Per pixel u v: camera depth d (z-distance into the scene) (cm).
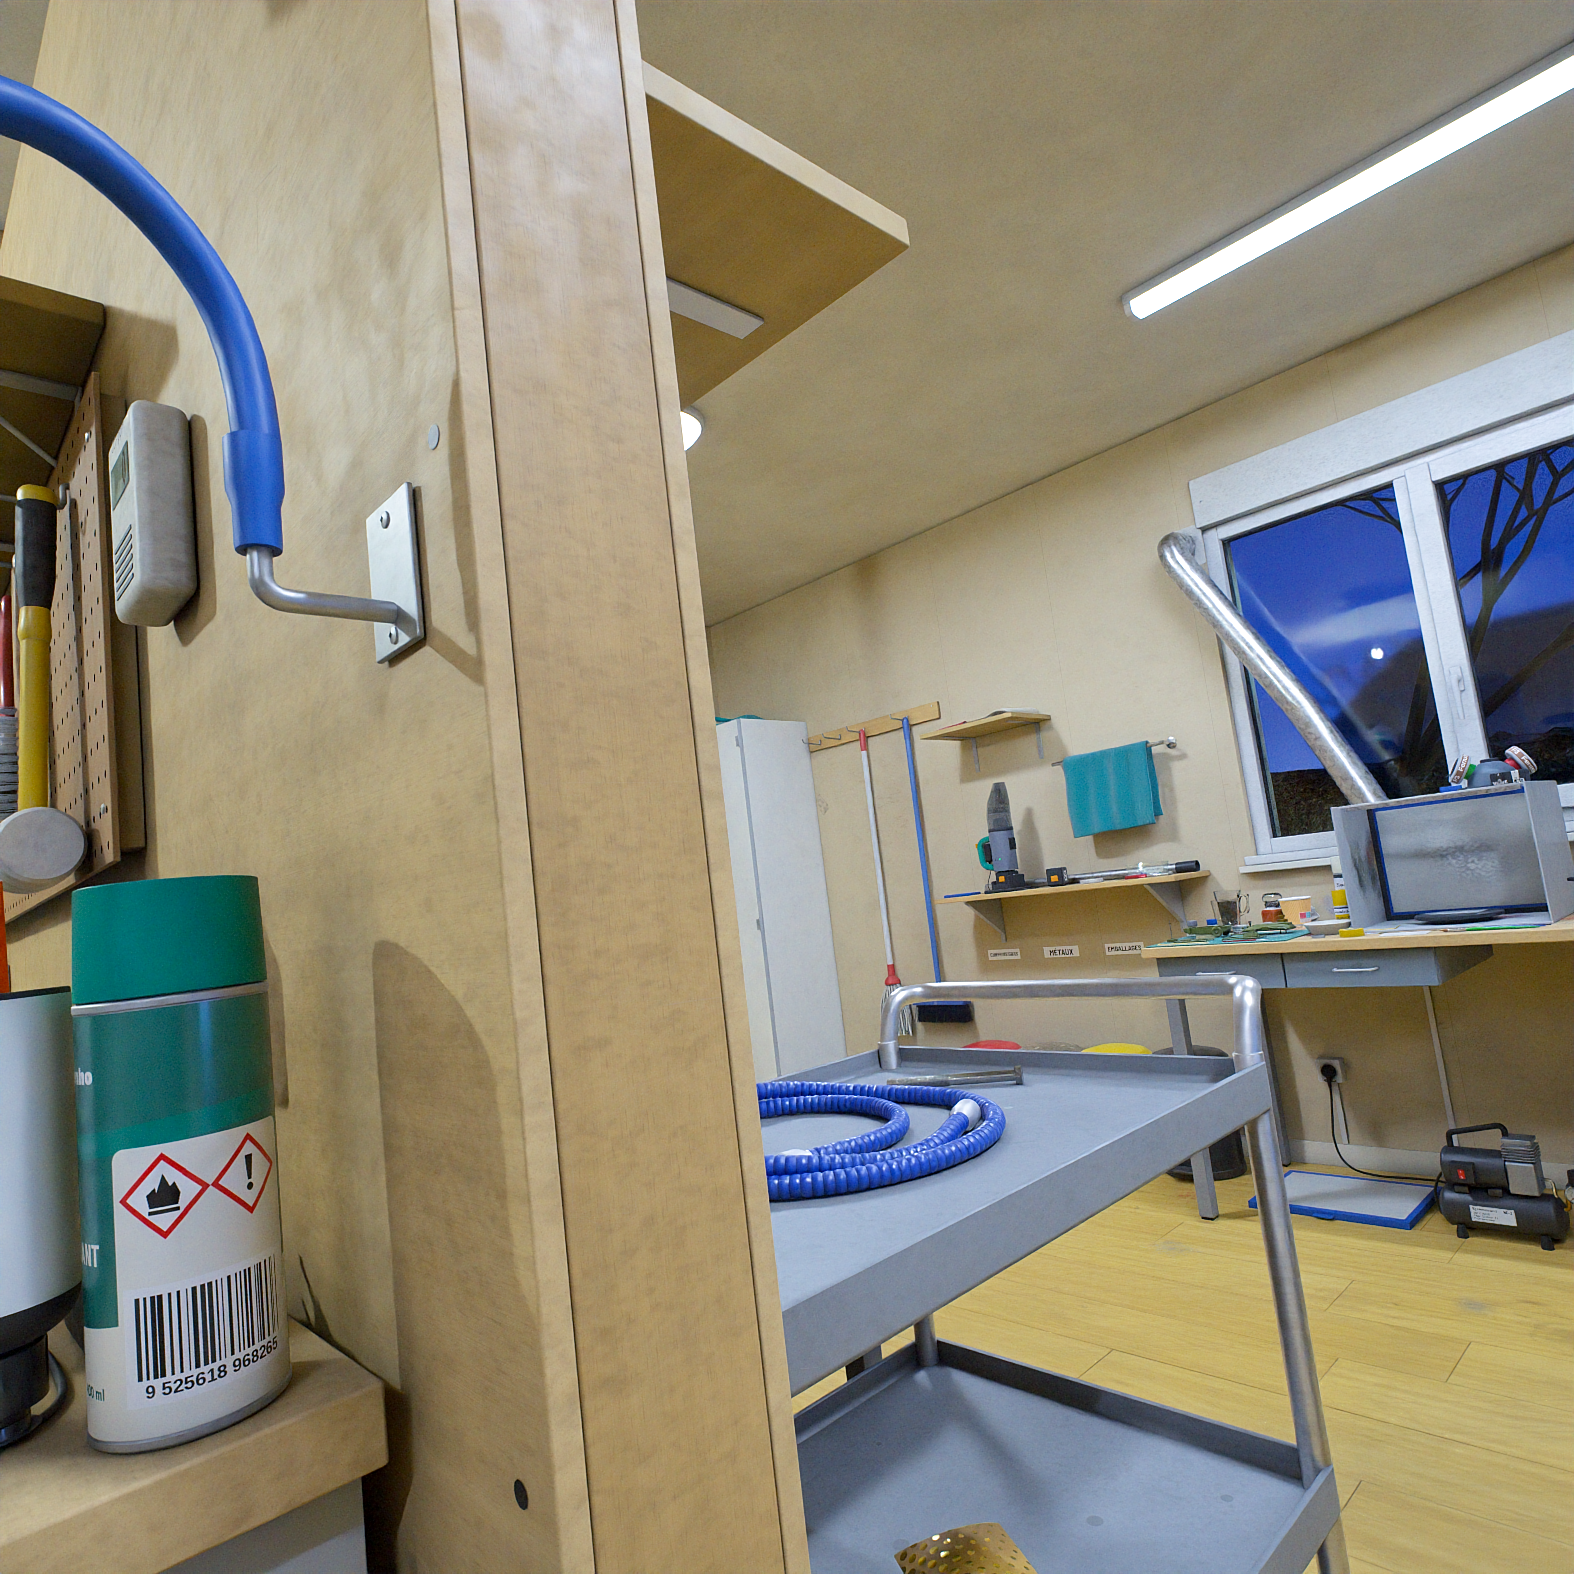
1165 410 333.4
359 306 40.8
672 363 41.5
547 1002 32.9
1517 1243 236.5
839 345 270.3
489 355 35.4
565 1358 31.3
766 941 434.6
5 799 85.6
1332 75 195.0
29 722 74.8
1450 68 196.8
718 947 38.2
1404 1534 143.9
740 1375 35.7
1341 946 245.5
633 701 37.2
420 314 36.5
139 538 57.6
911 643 427.6
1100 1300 232.4
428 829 36.5
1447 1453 161.2
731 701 514.8
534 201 37.9
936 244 232.3
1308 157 217.7
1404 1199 267.5
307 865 46.1
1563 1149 266.4
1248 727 327.6
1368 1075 300.5
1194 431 337.2
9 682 96.9
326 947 44.4
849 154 200.7
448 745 35.2
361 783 41.2
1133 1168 68.3
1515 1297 210.3
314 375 44.8
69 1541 30.1
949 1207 63.9
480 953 33.6
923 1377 109.0
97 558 71.2
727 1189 36.6
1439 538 286.0
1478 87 202.8
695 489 351.8
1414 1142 291.8
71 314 78.0
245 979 37.5
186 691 62.2
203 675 59.2
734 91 181.8
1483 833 258.1
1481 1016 279.5
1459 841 262.0
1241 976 92.1
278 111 48.1
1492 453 276.6
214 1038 36.0
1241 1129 328.1
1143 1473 87.4
